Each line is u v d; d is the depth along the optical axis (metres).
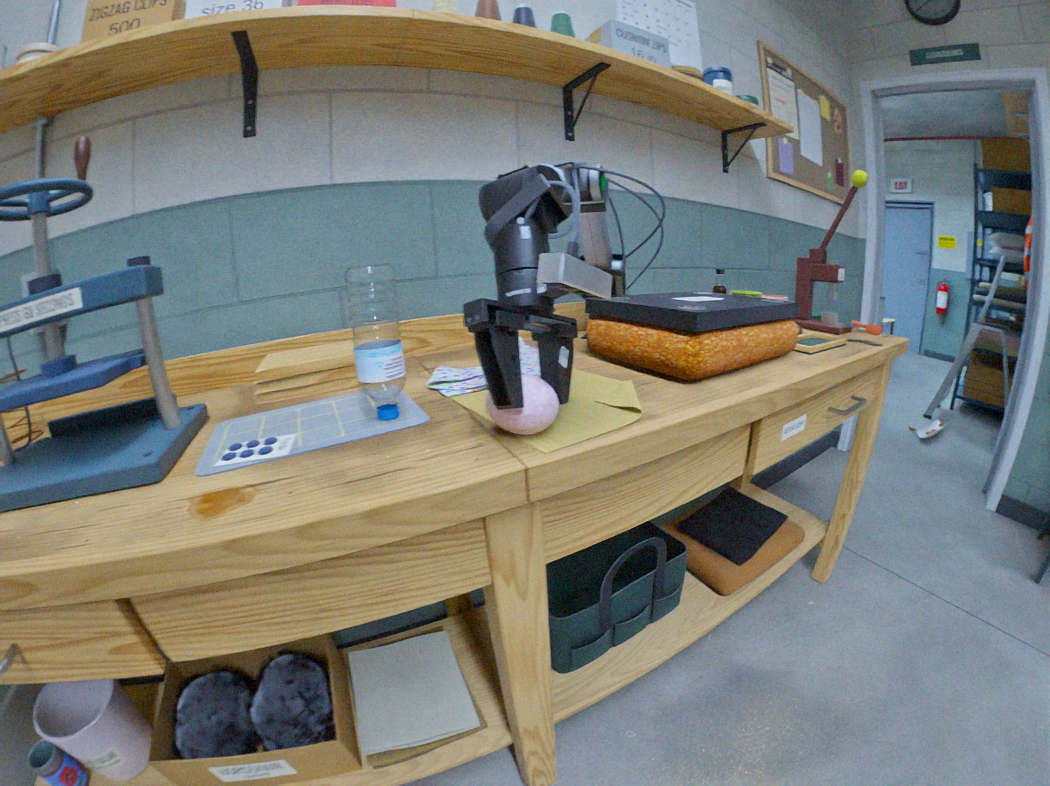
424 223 0.776
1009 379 1.965
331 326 0.739
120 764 0.309
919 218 3.911
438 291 0.829
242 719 0.504
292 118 0.588
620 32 0.685
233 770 0.396
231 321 0.637
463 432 0.422
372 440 0.405
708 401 0.484
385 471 0.342
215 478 0.316
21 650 0.141
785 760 0.614
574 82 0.787
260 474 0.329
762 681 0.843
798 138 1.290
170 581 0.215
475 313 0.340
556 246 0.934
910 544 1.209
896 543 1.236
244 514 0.266
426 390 0.567
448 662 0.752
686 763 0.665
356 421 0.451
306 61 0.544
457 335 0.839
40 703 0.259
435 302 0.832
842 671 0.802
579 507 0.446
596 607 0.732
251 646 0.294
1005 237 1.811
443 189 0.774
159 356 0.347
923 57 1.073
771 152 1.215
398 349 0.433
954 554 1.081
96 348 0.497
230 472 0.330
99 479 0.258
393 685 0.683
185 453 0.365
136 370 0.530
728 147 1.125
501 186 0.385
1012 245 1.778
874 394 0.900
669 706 0.822
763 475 1.704
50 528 0.194
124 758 0.322
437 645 0.795
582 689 0.723
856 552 1.246
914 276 4.187
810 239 1.481
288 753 0.441
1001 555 0.976
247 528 0.250
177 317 0.579
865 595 1.040
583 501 0.447
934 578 1.009
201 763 0.366
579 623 0.718
